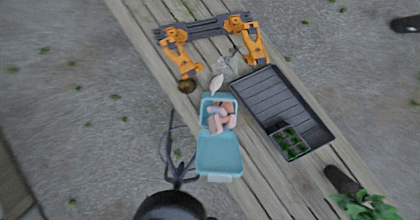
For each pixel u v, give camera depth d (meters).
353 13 1.527
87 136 1.376
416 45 1.488
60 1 1.534
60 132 1.380
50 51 1.471
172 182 0.822
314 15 1.523
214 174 0.418
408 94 1.430
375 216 0.456
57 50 1.473
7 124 1.387
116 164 1.348
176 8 0.729
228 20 0.668
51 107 1.407
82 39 1.487
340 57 1.472
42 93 1.422
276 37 1.494
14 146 1.364
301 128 0.661
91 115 1.399
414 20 1.328
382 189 0.634
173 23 0.682
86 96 1.420
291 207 0.625
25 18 1.511
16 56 1.464
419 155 1.364
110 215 1.298
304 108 0.671
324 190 0.633
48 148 1.363
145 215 0.573
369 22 1.516
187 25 0.687
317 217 0.621
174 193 0.633
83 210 1.302
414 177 1.341
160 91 1.427
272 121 0.664
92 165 1.347
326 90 1.433
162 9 0.728
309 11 1.528
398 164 1.354
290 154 0.585
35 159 1.351
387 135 1.384
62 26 1.502
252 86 0.680
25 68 1.450
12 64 1.455
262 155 0.649
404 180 1.338
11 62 1.457
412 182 1.336
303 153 0.599
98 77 1.442
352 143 1.375
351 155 0.650
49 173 1.338
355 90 1.433
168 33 0.605
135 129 1.385
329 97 1.425
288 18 1.519
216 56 0.701
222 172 0.441
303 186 0.635
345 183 0.551
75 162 1.349
